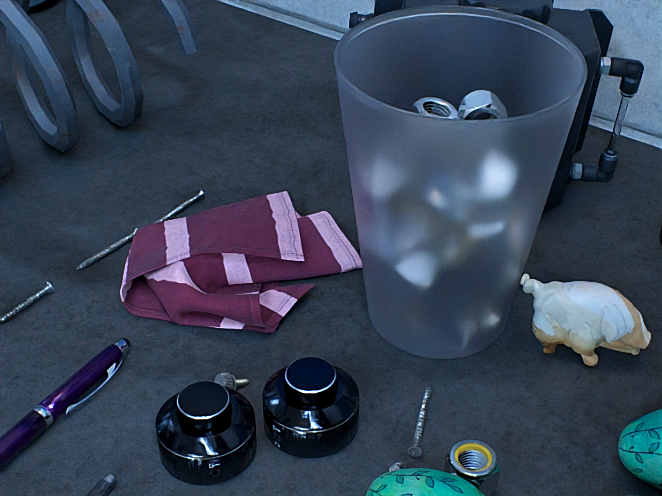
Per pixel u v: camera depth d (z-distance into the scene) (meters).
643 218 0.684
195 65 0.855
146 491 0.500
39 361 0.572
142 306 0.608
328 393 0.510
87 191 0.706
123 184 0.713
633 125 0.783
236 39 0.894
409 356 0.577
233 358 0.575
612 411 0.544
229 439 0.495
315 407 0.508
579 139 0.729
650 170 0.730
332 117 0.787
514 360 0.575
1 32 0.905
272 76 0.840
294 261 0.623
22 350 0.579
